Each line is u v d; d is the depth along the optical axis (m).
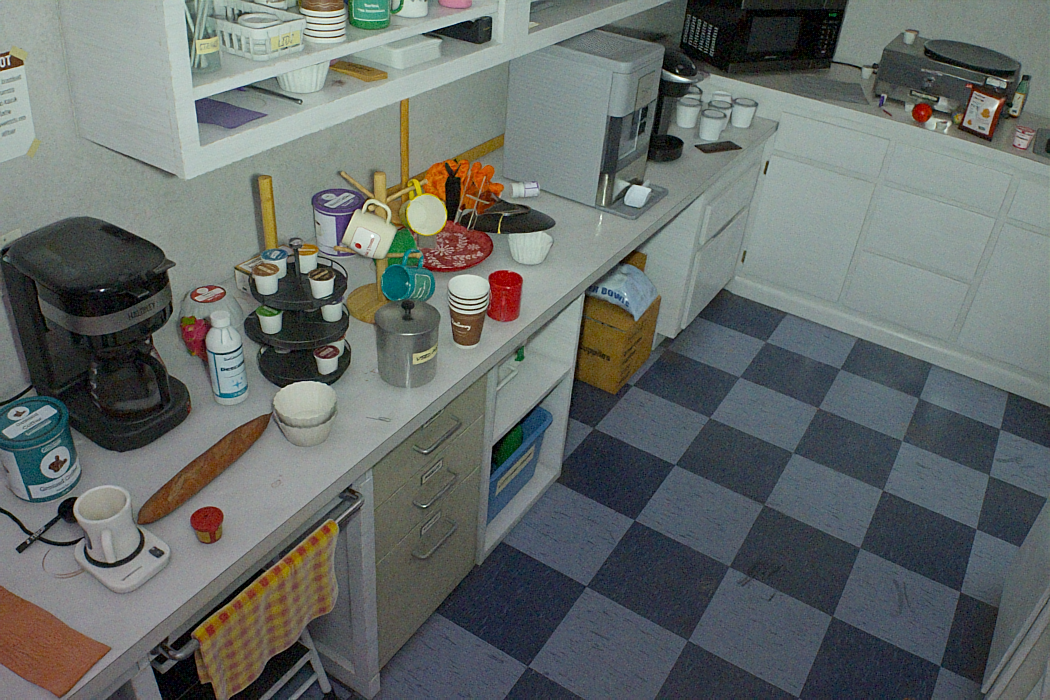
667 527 2.584
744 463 2.858
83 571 1.310
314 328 1.712
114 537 1.283
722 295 3.778
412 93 1.916
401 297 1.928
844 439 3.011
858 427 3.075
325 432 1.590
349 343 1.878
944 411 3.201
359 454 1.589
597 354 3.066
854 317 3.566
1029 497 2.833
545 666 2.152
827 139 3.286
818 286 3.573
